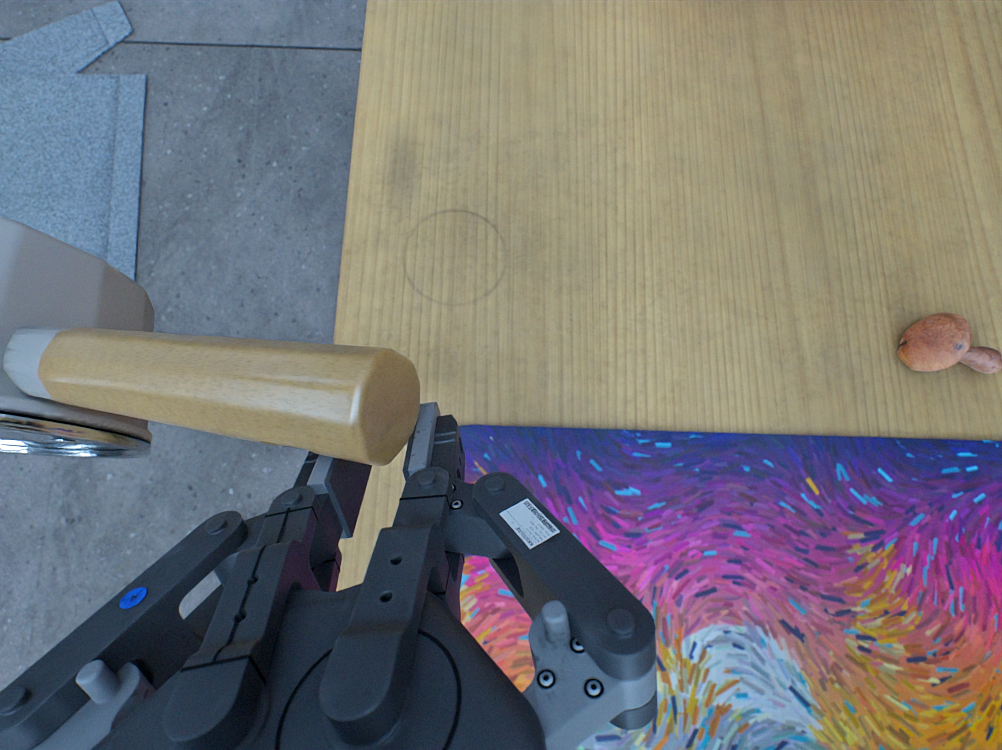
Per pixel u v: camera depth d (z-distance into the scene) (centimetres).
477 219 34.5
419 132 35.9
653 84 37.3
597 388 32.3
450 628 10.3
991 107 37.9
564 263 34.1
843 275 34.5
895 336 33.7
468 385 32.1
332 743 8.6
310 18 130.9
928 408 32.7
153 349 17.1
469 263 33.8
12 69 124.2
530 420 31.7
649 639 9.3
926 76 38.3
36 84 122.7
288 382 14.5
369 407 14.1
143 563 101.5
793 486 31.1
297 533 13.1
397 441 15.5
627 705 9.9
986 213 35.9
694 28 38.6
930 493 31.2
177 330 112.0
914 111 37.6
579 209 35.0
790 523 30.6
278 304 114.0
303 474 16.0
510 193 35.0
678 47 38.1
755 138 36.6
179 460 106.0
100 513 103.3
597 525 30.2
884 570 30.2
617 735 27.8
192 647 12.7
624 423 31.9
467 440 31.1
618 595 10.2
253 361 15.4
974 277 34.8
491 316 33.1
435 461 15.5
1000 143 37.3
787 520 30.6
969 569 30.3
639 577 29.7
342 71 127.7
